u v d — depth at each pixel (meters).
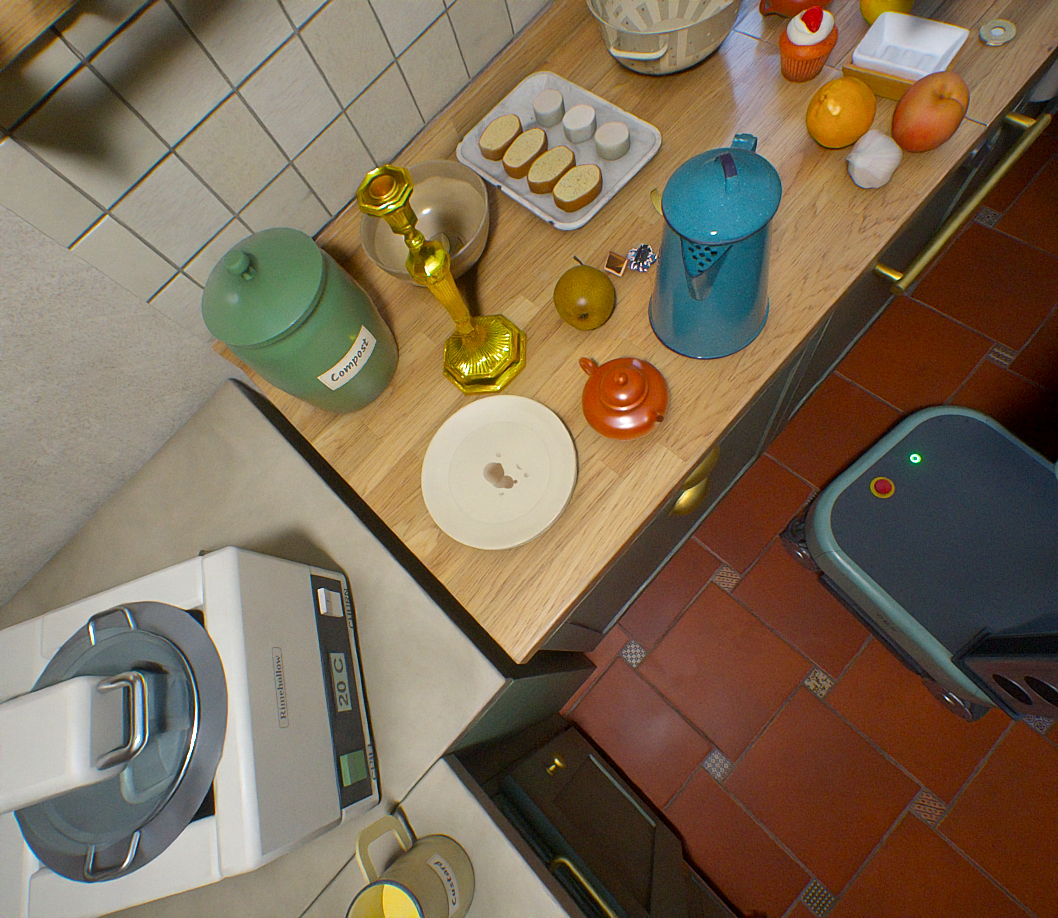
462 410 0.716
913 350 1.544
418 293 0.826
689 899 1.023
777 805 1.290
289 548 0.752
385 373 0.762
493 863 0.582
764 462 1.539
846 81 0.675
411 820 0.612
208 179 0.686
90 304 0.685
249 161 0.707
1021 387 1.452
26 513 0.787
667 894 0.885
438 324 0.800
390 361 0.767
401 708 0.653
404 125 0.831
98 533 0.832
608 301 0.690
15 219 0.587
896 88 0.726
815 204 0.726
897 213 0.696
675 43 0.751
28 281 0.627
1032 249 1.557
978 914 1.156
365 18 0.703
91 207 0.619
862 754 1.285
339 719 0.589
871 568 1.163
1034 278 1.531
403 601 0.693
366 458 0.757
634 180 0.802
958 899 1.170
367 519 0.794
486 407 0.714
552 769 0.934
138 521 0.823
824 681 1.346
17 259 0.608
